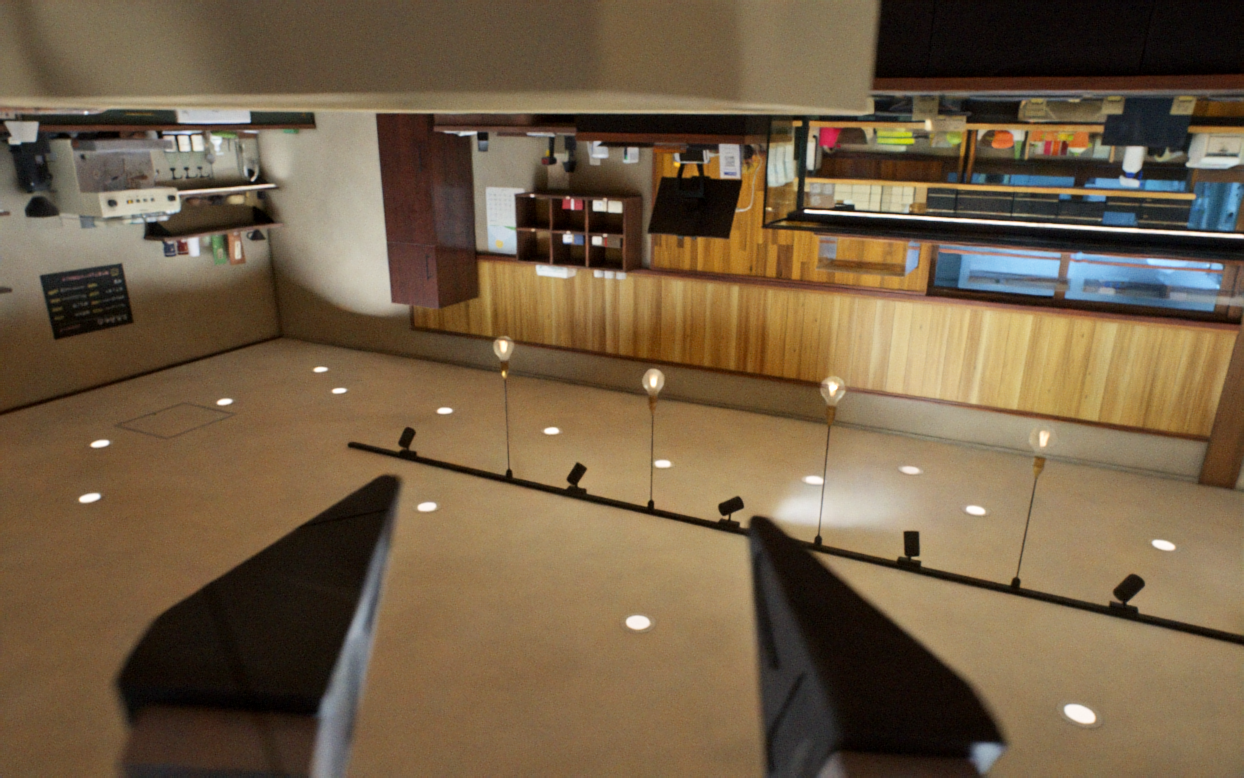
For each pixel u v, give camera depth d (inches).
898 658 5.25
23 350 193.67
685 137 100.17
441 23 3.00
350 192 232.45
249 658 4.27
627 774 87.63
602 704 98.28
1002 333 168.14
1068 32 80.17
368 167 227.04
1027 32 81.65
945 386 176.32
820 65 5.36
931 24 85.11
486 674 103.40
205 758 3.96
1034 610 117.84
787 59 4.69
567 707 97.70
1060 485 159.05
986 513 147.05
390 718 95.46
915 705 4.84
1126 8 77.64
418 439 179.27
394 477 6.32
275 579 4.92
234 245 236.67
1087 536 139.26
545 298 213.89
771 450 175.10
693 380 202.91
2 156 183.60
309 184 238.26
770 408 196.20
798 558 6.22
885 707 4.78
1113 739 92.93
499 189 210.77
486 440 179.11
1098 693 100.52
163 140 193.56
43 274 195.07
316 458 168.66
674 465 166.87
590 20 2.75
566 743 91.98
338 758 4.78
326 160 232.83
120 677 4.04
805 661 5.21
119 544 133.61
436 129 192.29
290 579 4.94
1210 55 75.97
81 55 3.87
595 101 8.00
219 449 172.66
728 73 3.87
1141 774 87.89
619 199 187.28
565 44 2.82
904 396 180.52
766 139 104.45
